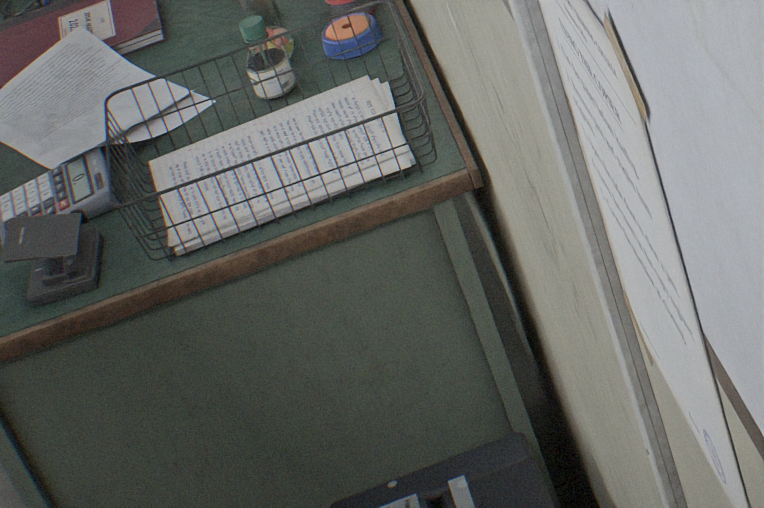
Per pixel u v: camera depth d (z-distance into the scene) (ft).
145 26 8.249
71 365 6.761
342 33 7.697
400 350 7.199
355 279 6.982
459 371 7.337
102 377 6.827
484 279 10.287
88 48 8.154
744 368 2.328
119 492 7.090
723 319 2.354
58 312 6.516
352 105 7.242
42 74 8.080
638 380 3.579
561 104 3.238
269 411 7.137
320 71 7.649
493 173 6.467
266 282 6.864
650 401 3.616
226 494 7.256
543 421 9.134
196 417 7.042
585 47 2.683
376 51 7.690
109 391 6.865
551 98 3.223
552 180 4.139
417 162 6.725
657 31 2.063
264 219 6.705
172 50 8.135
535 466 6.733
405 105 6.567
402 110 7.217
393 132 6.990
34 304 6.570
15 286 6.730
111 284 6.599
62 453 6.925
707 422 2.867
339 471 7.379
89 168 7.196
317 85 7.399
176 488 7.166
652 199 2.560
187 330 6.851
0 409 6.750
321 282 6.941
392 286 7.050
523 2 3.120
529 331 8.308
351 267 6.952
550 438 9.013
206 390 7.000
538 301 6.604
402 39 7.016
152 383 6.909
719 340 2.458
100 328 6.728
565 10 2.758
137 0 8.513
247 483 7.263
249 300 6.876
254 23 7.383
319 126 7.157
